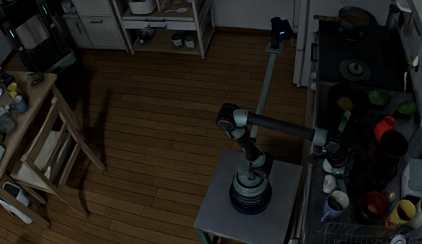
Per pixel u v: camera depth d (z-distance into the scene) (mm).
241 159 1446
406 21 1486
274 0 2648
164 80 2753
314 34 1838
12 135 1653
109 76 2876
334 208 1068
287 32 1105
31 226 2019
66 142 1895
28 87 1893
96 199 2125
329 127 1288
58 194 1753
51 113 1606
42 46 2920
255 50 2860
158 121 2488
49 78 1913
